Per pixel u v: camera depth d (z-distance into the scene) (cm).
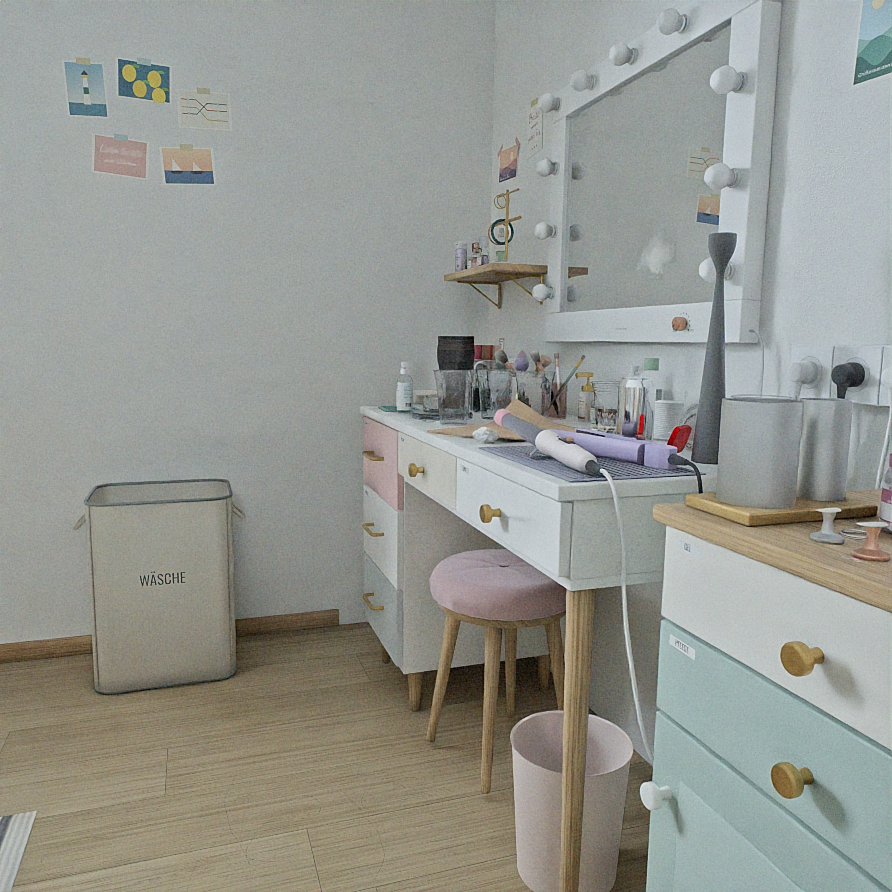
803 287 121.3
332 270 231.0
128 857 135.1
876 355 103.5
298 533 238.7
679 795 84.4
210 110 213.5
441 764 166.3
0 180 199.3
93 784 157.1
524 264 202.4
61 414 211.7
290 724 182.7
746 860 74.2
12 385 206.7
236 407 227.2
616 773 122.1
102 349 212.9
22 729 178.7
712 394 114.3
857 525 76.9
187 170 213.7
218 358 223.5
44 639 217.9
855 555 65.1
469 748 173.0
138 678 198.0
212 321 221.5
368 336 237.5
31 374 207.9
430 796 154.5
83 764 164.4
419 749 172.3
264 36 215.6
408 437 166.4
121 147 207.4
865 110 109.2
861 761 61.3
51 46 198.9
